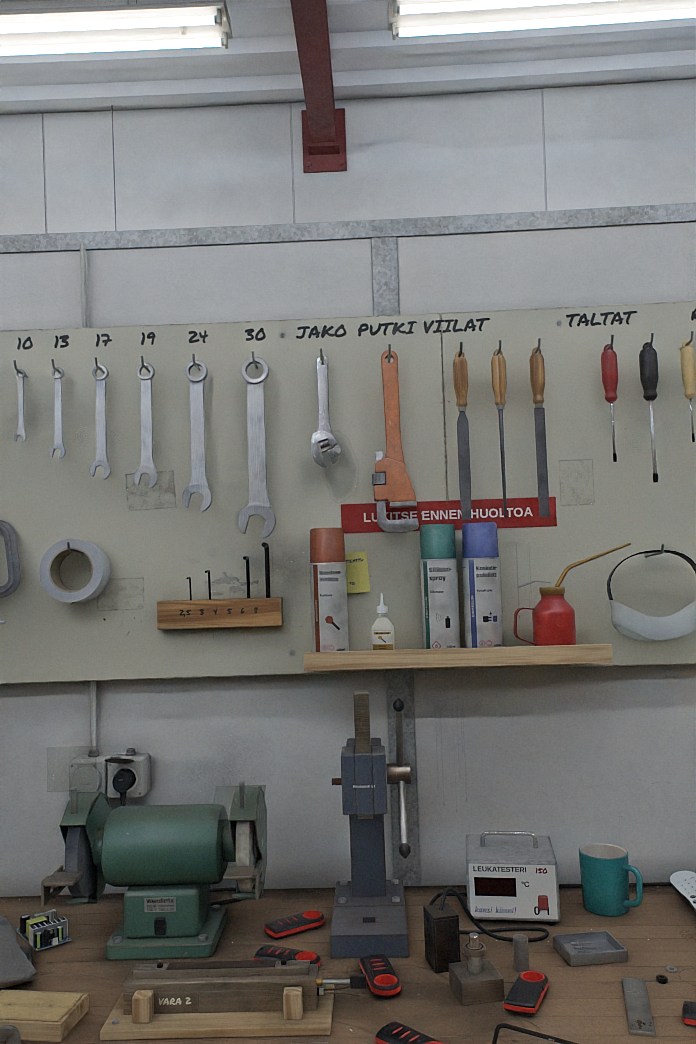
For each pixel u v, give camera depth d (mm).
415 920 1494
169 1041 1152
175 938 1404
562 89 4041
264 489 1611
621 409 1637
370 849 1518
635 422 1635
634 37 3605
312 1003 1188
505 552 1634
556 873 1453
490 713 1670
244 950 1403
